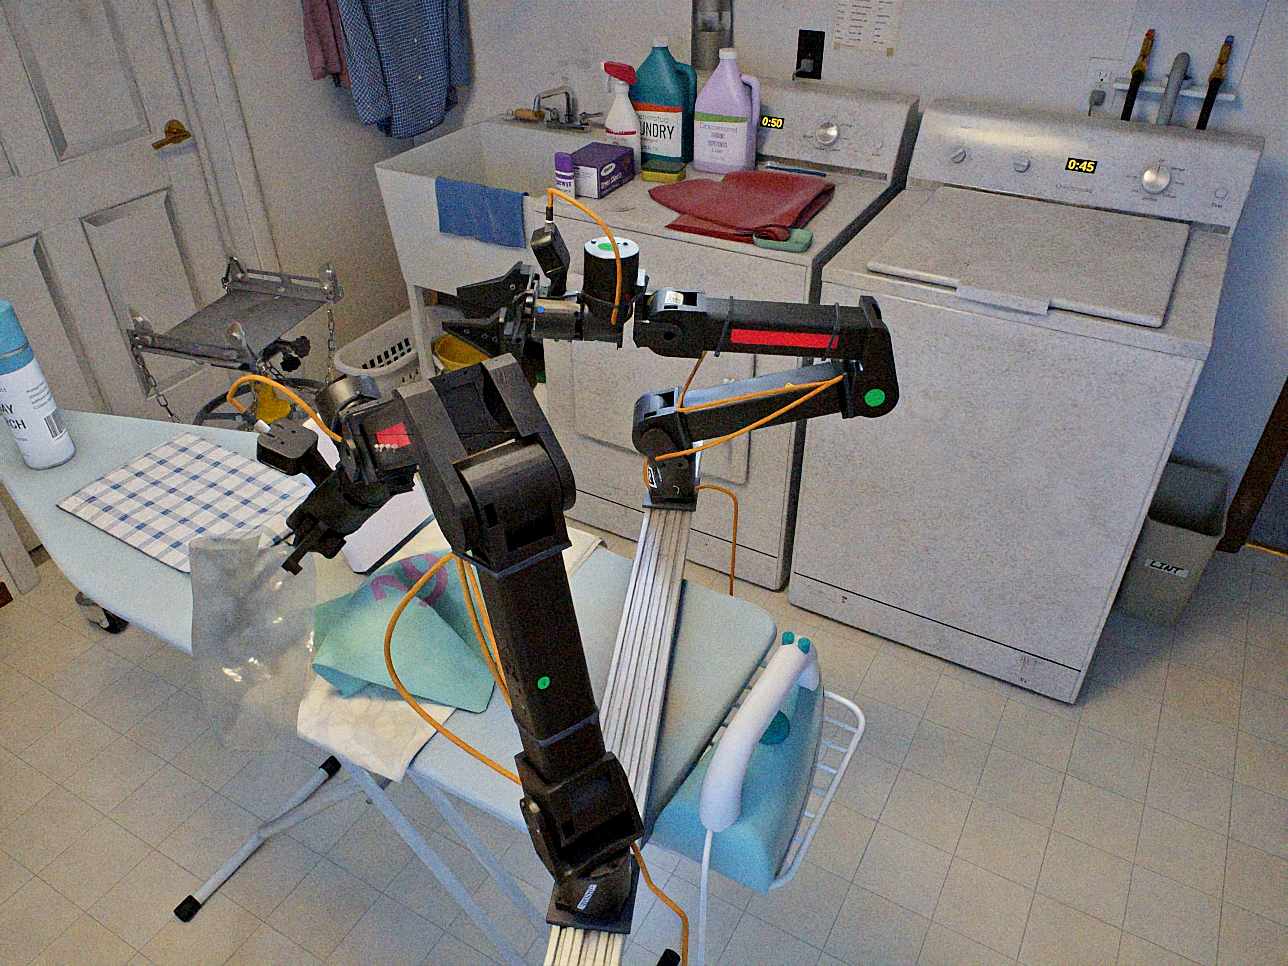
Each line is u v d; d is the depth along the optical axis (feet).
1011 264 5.946
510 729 3.197
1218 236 6.458
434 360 9.778
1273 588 8.035
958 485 6.472
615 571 3.837
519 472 2.070
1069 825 6.230
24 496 4.301
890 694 7.150
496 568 2.072
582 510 8.702
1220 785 6.464
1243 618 7.751
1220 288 5.795
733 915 5.762
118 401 8.922
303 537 3.164
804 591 7.699
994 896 5.839
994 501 6.397
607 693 3.230
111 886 5.966
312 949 5.624
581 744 2.347
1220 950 5.550
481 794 2.994
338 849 6.156
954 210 6.714
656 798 2.970
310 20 8.224
